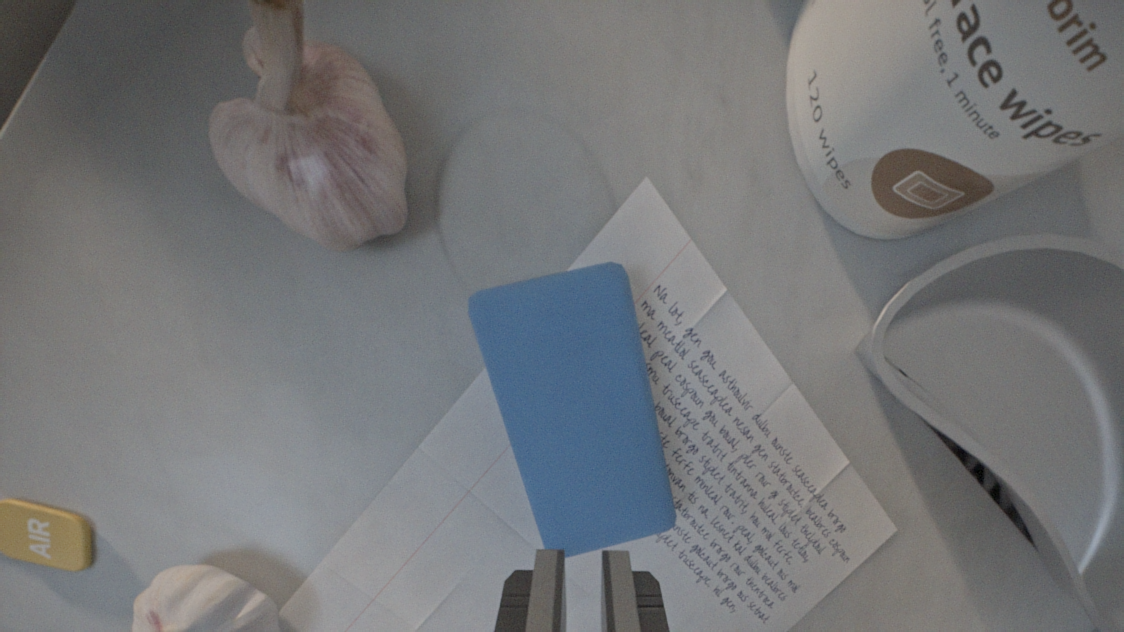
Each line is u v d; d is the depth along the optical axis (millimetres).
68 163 178
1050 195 239
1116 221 249
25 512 212
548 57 190
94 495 218
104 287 193
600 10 187
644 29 191
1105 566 316
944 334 254
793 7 197
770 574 290
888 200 195
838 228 229
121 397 206
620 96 198
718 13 193
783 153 214
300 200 167
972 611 327
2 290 188
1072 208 243
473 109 192
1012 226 241
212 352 206
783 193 220
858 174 191
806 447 265
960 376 264
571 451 218
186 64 174
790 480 270
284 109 151
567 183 205
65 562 221
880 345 211
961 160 162
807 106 192
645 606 114
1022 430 282
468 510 247
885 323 208
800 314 240
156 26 170
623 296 200
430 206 200
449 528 248
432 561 253
